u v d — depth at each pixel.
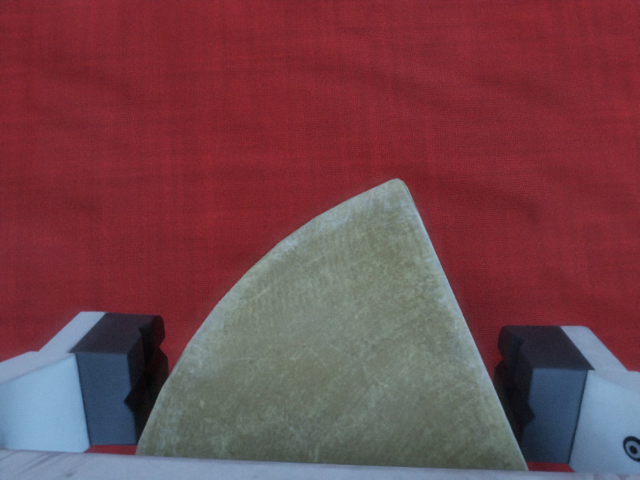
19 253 0.183
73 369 0.082
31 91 0.192
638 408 0.072
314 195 0.185
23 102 0.191
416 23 0.195
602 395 0.077
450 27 0.195
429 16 0.195
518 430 0.086
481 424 0.077
